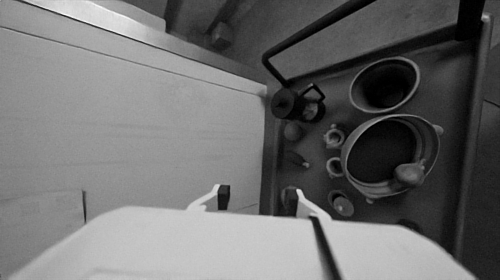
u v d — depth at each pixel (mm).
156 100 400
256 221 90
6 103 264
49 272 58
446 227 295
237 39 2417
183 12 2284
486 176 672
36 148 287
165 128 418
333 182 466
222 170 539
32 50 276
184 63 437
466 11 236
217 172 527
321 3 1298
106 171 350
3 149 265
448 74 295
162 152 418
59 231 309
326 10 1262
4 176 268
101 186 347
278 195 633
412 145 318
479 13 236
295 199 126
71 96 309
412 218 331
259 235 81
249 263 67
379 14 981
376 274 64
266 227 86
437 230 303
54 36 291
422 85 322
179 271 63
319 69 478
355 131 305
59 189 308
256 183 646
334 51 1206
